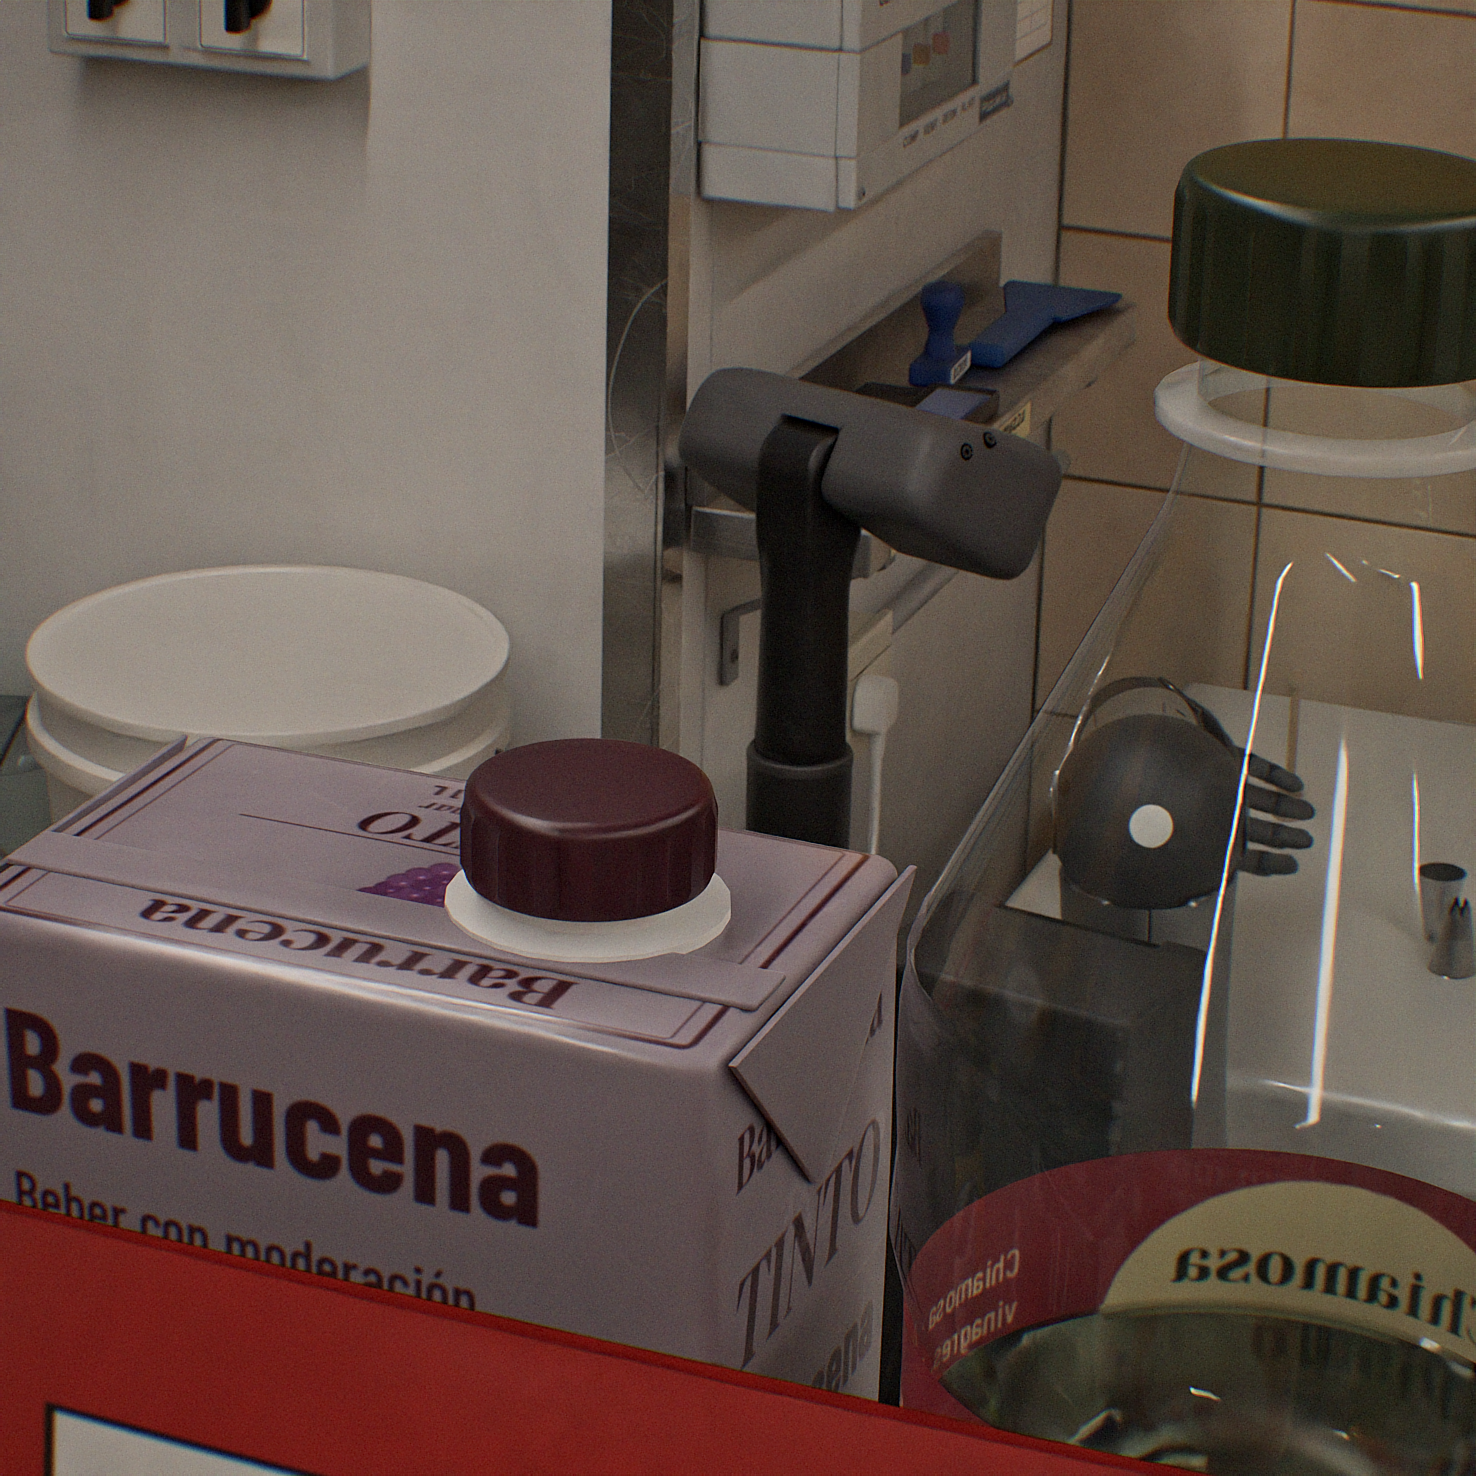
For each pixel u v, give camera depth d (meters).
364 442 2.312
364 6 2.200
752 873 0.439
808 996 0.414
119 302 2.342
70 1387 0.255
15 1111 0.432
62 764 2.137
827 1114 0.428
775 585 1.867
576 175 2.200
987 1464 0.230
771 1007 0.410
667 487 2.249
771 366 2.394
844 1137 0.439
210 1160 0.423
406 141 2.232
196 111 2.277
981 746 2.967
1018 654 3.022
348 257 2.273
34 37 2.300
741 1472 0.236
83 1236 0.250
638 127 2.172
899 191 2.570
